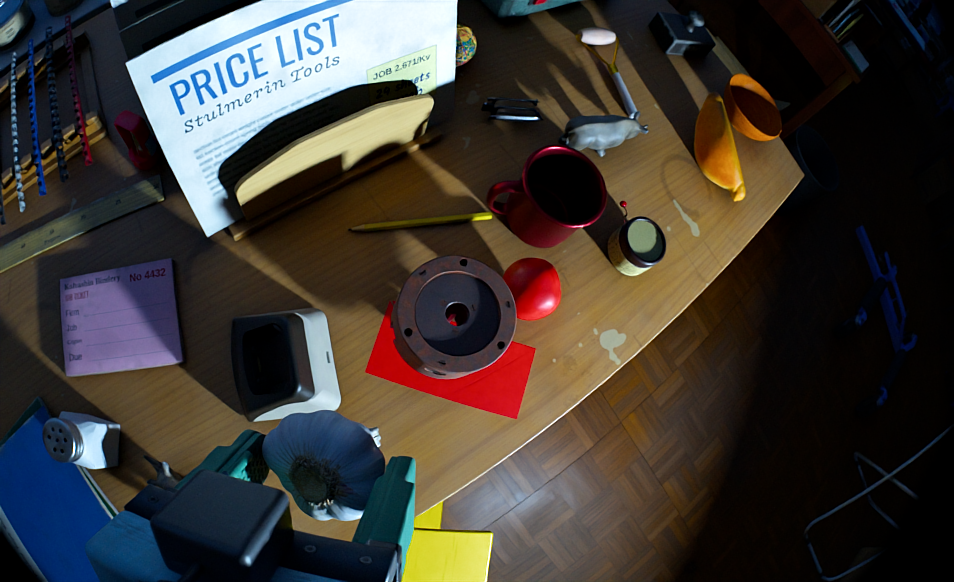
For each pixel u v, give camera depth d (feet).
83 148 1.403
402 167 1.755
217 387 1.355
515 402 1.534
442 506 3.447
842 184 6.046
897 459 4.472
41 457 1.042
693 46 2.287
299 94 1.346
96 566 0.293
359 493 0.635
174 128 1.147
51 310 1.280
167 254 1.464
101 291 1.333
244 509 0.366
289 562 0.381
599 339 1.671
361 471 0.649
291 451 0.646
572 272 1.743
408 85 1.585
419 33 1.452
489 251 1.707
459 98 1.918
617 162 1.970
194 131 1.197
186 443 1.264
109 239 1.427
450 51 1.585
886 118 7.716
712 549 3.625
